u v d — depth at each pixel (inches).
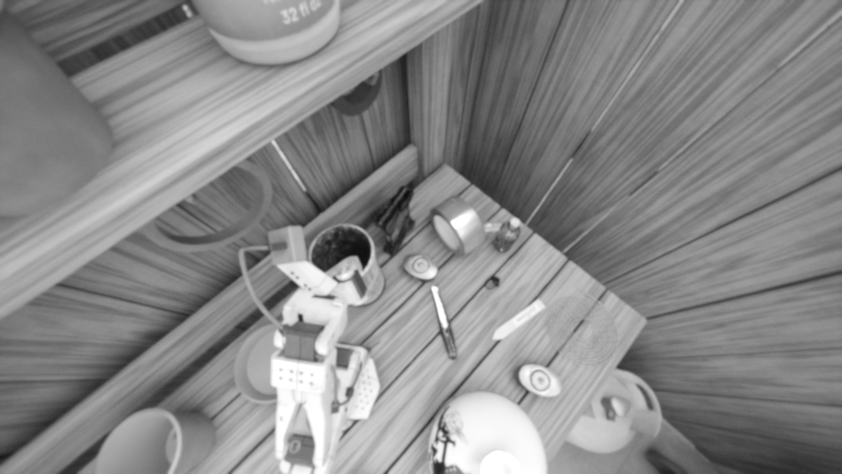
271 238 11.93
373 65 8.35
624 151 22.85
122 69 7.70
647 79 18.71
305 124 17.65
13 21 4.95
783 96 14.99
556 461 46.05
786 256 19.65
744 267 22.11
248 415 19.66
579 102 22.79
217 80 7.47
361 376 19.93
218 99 7.20
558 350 20.87
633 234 27.36
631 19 17.28
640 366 41.57
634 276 30.91
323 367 10.77
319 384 10.85
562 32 20.39
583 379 20.16
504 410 14.42
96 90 7.40
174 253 16.99
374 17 8.40
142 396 19.50
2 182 5.19
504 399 15.15
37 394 16.73
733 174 18.71
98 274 14.67
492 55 25.58
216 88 7.35
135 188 6.19
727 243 21.85
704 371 32.76
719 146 18.27
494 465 12.68
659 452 46.28
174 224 15.82
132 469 16.72
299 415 13.98
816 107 14.45
